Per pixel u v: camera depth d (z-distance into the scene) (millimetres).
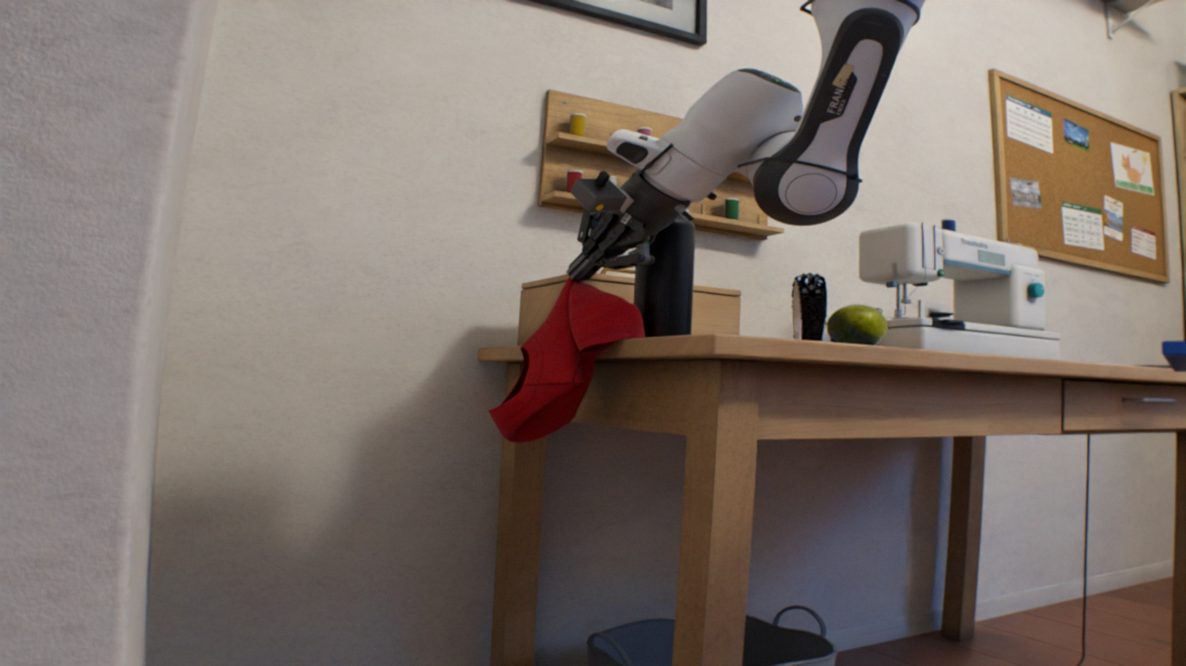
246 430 1101
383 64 1227
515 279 1310
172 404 1057
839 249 1656
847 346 810
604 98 1413
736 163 838
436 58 1269
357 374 1181
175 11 217
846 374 875
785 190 745
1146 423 1187
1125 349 2195
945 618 1682
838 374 870
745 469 789
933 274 1267
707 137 805
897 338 1232
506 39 1331
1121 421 1150
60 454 197
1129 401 1143
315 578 1128
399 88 1238
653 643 1236
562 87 1375
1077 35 2214
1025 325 1363
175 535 1045
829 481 1601
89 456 201
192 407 1069
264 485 1106
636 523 1384
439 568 1216
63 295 200
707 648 755
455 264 1264
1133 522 2171
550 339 919
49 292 199
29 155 198
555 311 938
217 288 1095
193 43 233
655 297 968
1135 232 2247
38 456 195
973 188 1895
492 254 1294
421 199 1244
